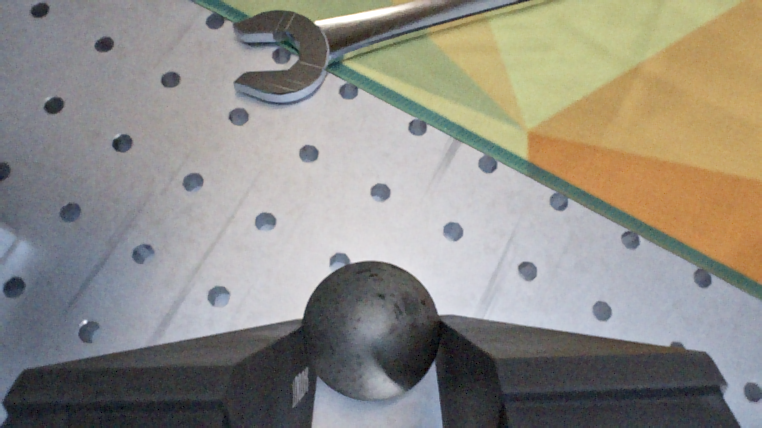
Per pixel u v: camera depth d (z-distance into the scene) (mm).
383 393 132
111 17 199
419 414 169
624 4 220
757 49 219
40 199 178
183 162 186
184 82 194
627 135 203
